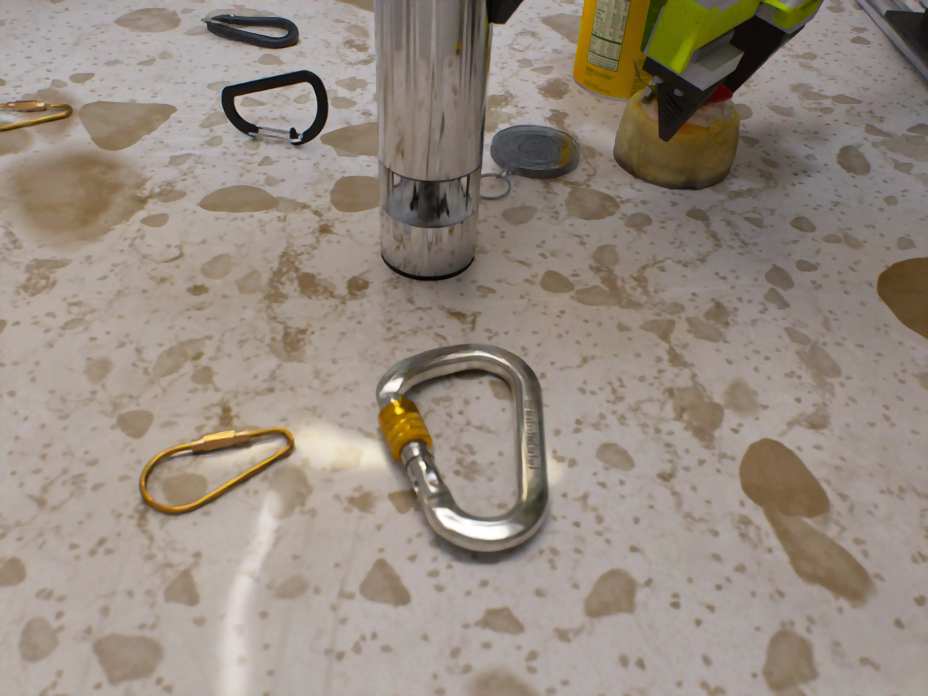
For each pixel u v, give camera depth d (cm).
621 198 50.0
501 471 33.9
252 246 44.3
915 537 32.7
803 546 32.1
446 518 30.5
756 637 29.1
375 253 44.5
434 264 42.1
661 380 38.5
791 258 46.4
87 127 52.6
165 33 63.8
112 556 30.0
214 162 50.3
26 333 38.3
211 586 29.3
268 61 61.2
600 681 27.6
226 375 37.1
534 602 29.6
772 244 47.3
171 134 52.5
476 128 37.8
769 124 58.4
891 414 37.7
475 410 36.4
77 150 50.4
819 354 40.5
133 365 37.2
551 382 38.0
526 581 30.2
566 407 36.8
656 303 42.7
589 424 36.2
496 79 61.2
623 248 46.2
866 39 71.3
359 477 33.3
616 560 31.1
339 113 55.9
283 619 28.6
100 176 48.5
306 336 39.3
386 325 40.2
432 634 28.5
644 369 39.0
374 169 50.8
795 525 32.8
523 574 30.4
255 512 31.8
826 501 33.8
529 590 30.0
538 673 27.7
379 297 41.7
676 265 45.3
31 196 46.5
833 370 39.7
